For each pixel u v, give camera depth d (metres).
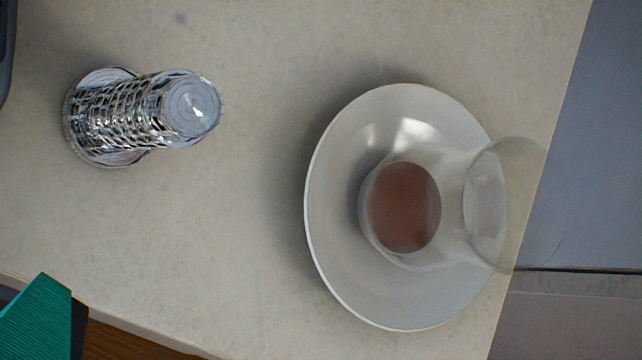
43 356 0.100
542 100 0.703
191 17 0.609
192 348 0.614
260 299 0.623
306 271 0.635
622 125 1.117
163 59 0.603
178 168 0.605
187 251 0.606
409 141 0.655
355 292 0.632
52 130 0.578
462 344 0.676
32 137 0.574
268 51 0.628
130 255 0.593
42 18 0.577
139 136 0.521
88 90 0.580
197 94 0.499
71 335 0.106
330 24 0.644
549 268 1.126
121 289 0.591
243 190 0.620
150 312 0.597
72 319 0.107
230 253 0.616
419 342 0.664
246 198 0.621
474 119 0.660
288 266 0.630
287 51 0.632
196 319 0.608
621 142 1.111
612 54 1.158
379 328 0.653
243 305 0.619
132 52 0.596
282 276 0.629
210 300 0.611
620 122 1.120
